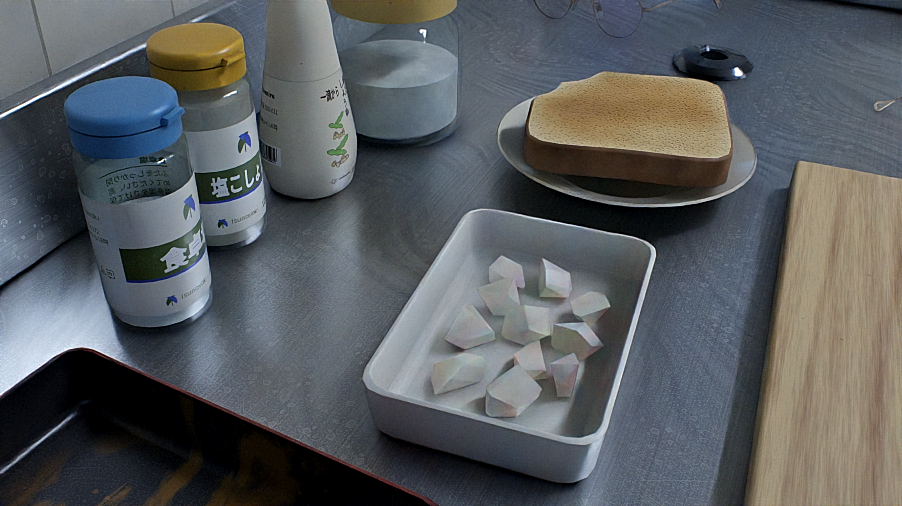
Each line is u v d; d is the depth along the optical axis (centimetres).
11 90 44.1
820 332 40.2
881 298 42.5
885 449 34.3
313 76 49.0
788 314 41.3
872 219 48.5
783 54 73.8
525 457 34.4
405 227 50.5
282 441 32.6
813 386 37.2
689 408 38.9
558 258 46.4
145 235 39.1
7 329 42.3
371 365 36.3
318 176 51.6
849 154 59.1
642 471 35.8
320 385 39.6
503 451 34.6
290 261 47.5
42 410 35.8
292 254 48.0
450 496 34.6
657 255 48.7
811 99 66.4
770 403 36.3
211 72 42.6
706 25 79.1
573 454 33.4
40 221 46.3
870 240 46.7
